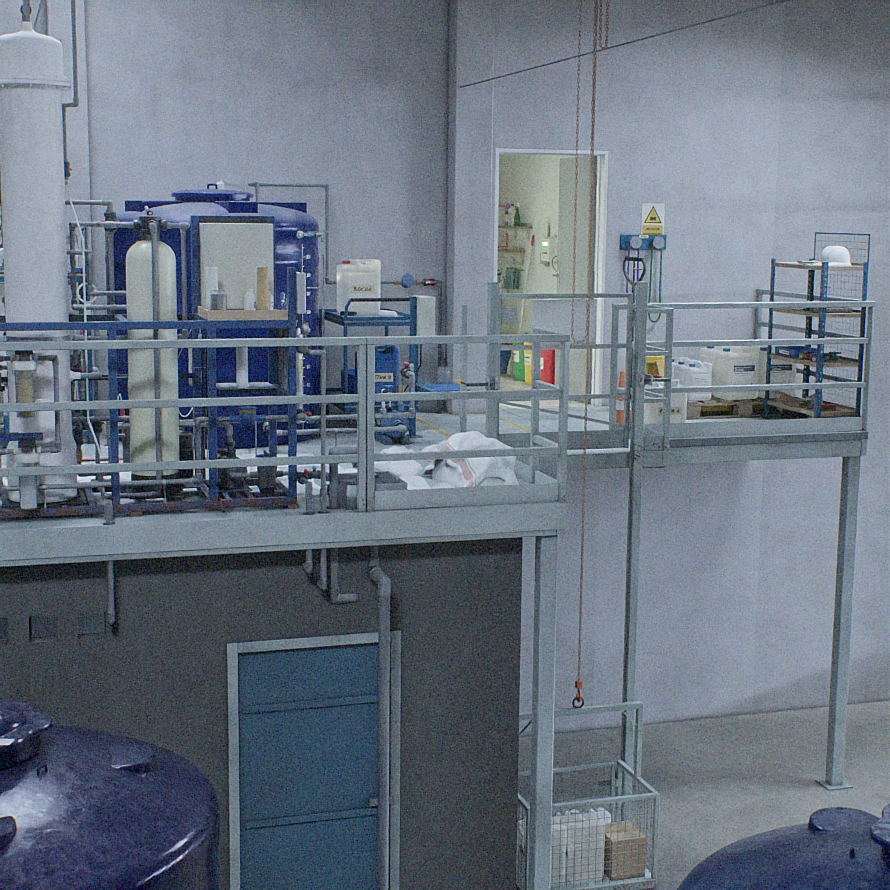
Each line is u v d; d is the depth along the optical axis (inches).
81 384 387.80
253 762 314.79
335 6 431.31
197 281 319.37
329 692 317.35
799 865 196.31
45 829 208.81
